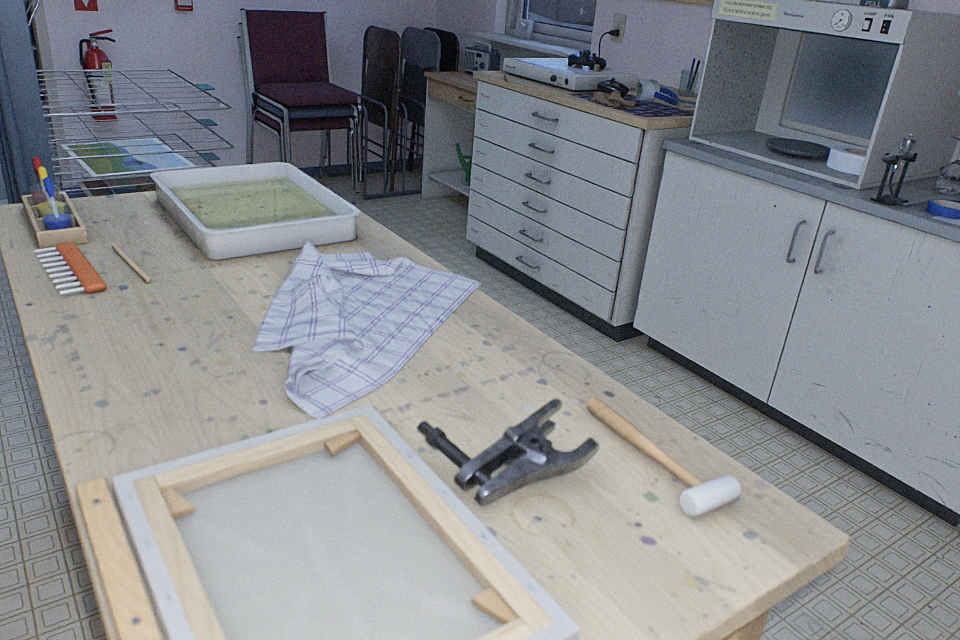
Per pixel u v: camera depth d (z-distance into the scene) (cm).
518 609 65.4
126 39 368.8
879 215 193.0
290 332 110.1
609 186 263.2
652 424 97.5
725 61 243.6
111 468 81.0
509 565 70.0
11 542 169.8
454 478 80.9
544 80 296.5
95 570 68.1
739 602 70.8
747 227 228.6
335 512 77.1
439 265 141.6
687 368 270.1
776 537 79.5
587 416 98.0
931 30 193.7
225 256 135.3
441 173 427.2
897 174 214.9
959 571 186.1
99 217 150.3
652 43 325.1
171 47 381.9
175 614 61.9
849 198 198.7
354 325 115.7
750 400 249.6
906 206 193.5
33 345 103.1
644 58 330.4
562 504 81.6
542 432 89.6
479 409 97.5
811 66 246.5
